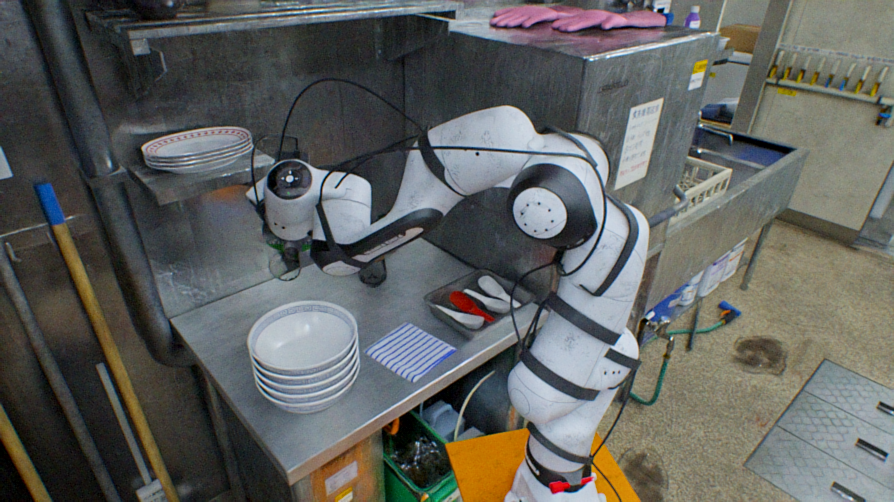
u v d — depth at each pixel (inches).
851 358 99.26
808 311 111.37
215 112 48.61
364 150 61.44
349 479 54.67
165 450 59.85
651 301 76.56
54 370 44.60
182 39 44.45
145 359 53.81
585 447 37.01
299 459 39.94
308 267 62.14
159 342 50.73
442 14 50.58
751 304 112.96
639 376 93.82
